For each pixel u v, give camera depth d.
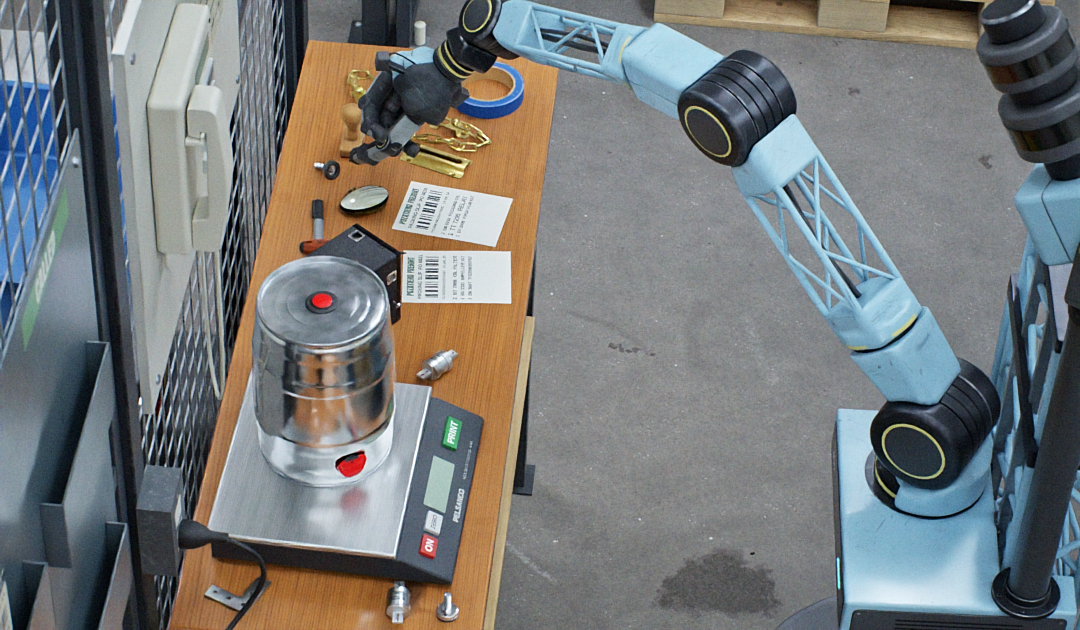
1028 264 3.708
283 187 4.091
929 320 3.679
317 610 3.523
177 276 3.467
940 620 3.662
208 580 3.552
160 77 3.179
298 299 3.484
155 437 3.577
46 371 2.802
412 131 3.994
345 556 3.534
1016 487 3.658
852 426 3.876
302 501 3.573
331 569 3.555
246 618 3.510
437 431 3.694
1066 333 3.337
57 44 2.834
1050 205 3.162
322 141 4.167
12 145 2.642
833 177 3.621
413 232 4.031
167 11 3.233
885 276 3.651
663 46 3.654
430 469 3.646
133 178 3.124
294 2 4.419
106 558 3.209
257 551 3.549
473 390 3.809
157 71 3.191
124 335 3.177
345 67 4.293
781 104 3.580
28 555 2.788
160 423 4.625
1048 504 3.510
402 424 3.676
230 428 3.743
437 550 3.564
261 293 3.493
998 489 3.888
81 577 3.070
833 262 3.649
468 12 3.916
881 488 3.794
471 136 4.186
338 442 3.529
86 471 2.920
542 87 4.274
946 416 3.663
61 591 2.967
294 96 4.522
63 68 2.837
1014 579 3.628
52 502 2.884
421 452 3.661
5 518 2.672
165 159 3.200
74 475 2.859
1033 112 3.108
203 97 3.178
